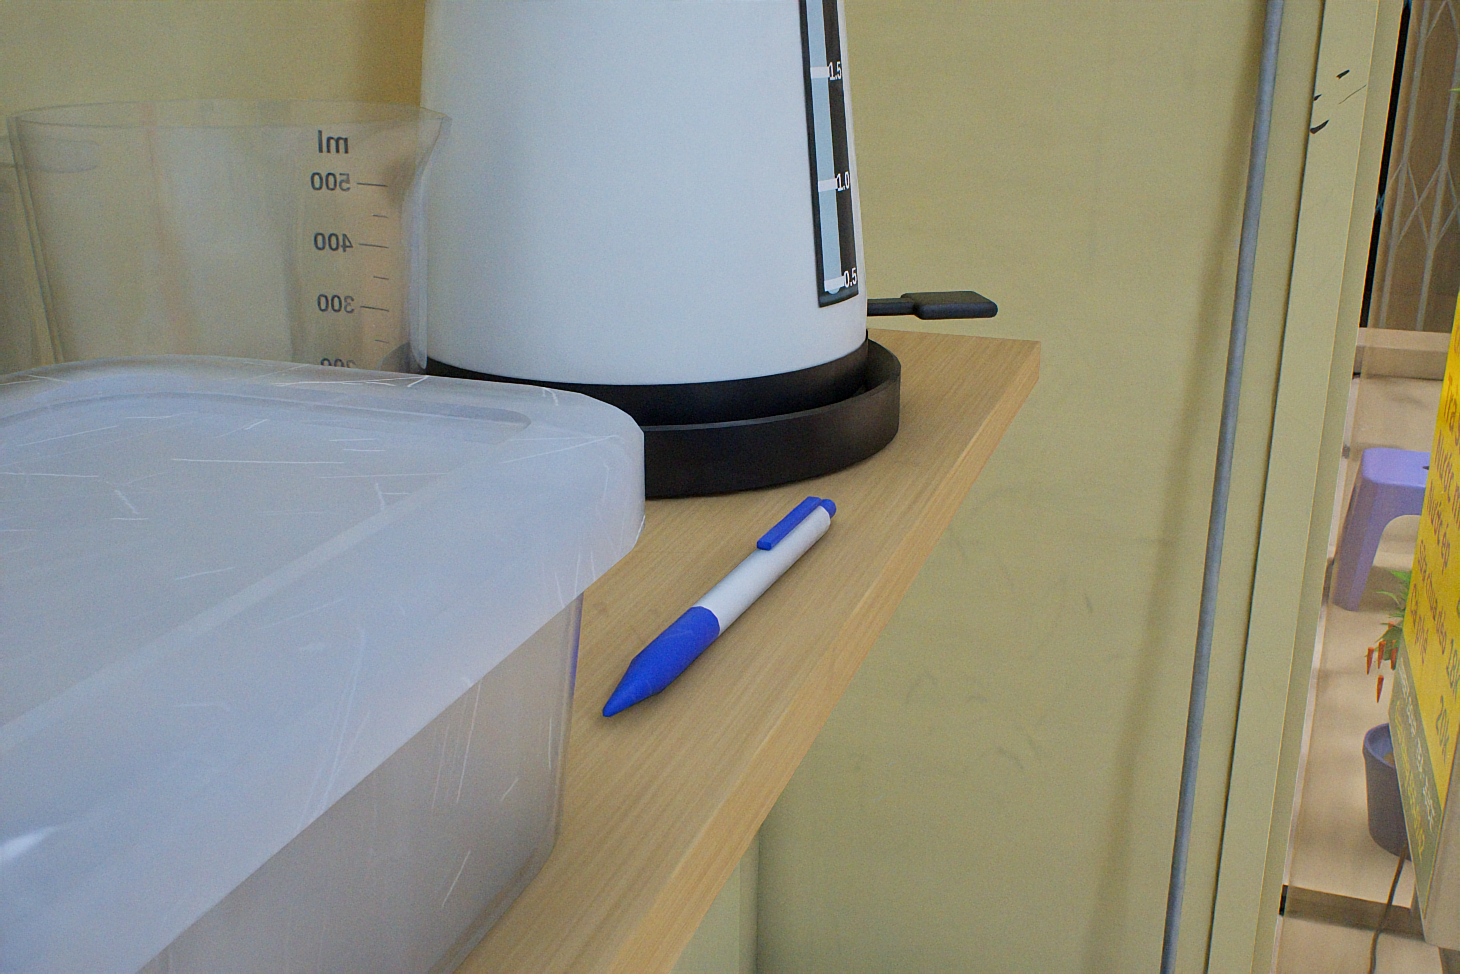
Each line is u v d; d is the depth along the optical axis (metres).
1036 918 1.143
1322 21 0.901
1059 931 1.140
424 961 0.231
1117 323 0.995
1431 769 1.495
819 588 0.379
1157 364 0.994
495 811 0.274
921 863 1.162
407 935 0.237
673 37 0.424
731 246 0.441
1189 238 0.964
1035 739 1.101
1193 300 0.975
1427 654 1.607
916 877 1.167
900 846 1.164
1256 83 0.925
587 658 0.337
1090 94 0.959
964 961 1.175
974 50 0.974
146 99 0.454
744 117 0.436
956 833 1.144
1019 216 0.996
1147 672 1.058
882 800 1.157
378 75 0.572
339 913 0.243
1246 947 1.089
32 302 0.420
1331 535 3.318
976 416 0.537
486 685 0.324
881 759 1.147
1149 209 0.967
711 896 0.275
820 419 0.457
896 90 0.998
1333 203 0.927
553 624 0.356
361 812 0.273
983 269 1.014
